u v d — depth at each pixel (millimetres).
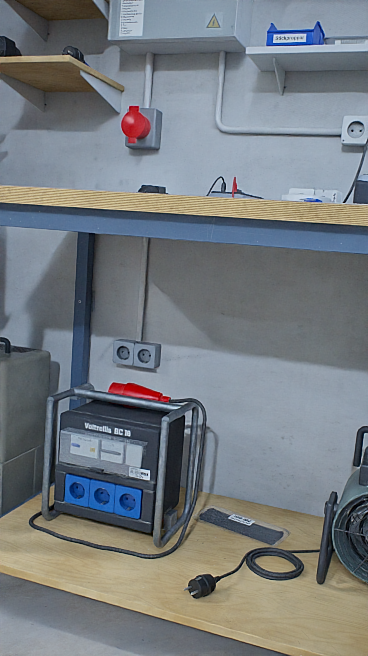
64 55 1466
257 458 1726
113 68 1737
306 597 1278
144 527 1422
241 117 1635
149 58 1676
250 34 1604
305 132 1569
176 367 1775
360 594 1304
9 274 1924
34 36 1806
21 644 1285
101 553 1390
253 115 1625
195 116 1676
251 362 1701
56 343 1896
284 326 1660
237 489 1755
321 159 1581
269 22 1585
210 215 1055
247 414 1721
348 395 1624
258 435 1717
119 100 1731
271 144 1618
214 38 1519
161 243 1748
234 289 1693
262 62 1525
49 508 1574
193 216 1095
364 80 1527
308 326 1639
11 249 1912
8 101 1858
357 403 1619
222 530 1544
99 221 1156
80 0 1608
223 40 1537
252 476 1736
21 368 1661
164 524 1494
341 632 1170
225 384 1732
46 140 1831
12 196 1178
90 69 1555
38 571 1298
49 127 1823
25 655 1253
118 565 1345
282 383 1679
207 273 1714
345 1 1521
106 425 1435
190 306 1741
